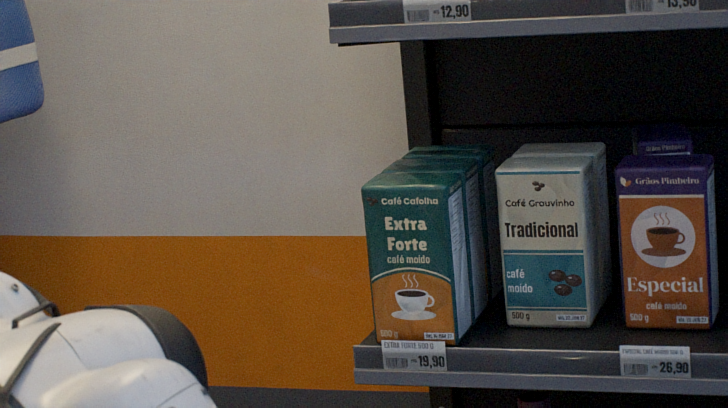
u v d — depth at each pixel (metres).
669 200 1.603
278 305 2.126
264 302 2.131
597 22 1.525
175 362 1.119
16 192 2.210
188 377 1.032
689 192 1.595
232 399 2.182
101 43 2.114
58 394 1.044
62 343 1.083
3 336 1.085
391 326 1.661
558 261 1.654
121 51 2.108
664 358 1.566
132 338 1.112
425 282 1.637
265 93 2.058
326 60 2.022
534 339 1.649
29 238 2.221
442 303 1.637
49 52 2.142
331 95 2.031
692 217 1.600
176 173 2.126
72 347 1.083
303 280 2.105
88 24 2.114
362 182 2.046
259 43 2.044
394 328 1.660
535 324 1.679
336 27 1.609
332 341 2.114
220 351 2.170
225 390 2.182
